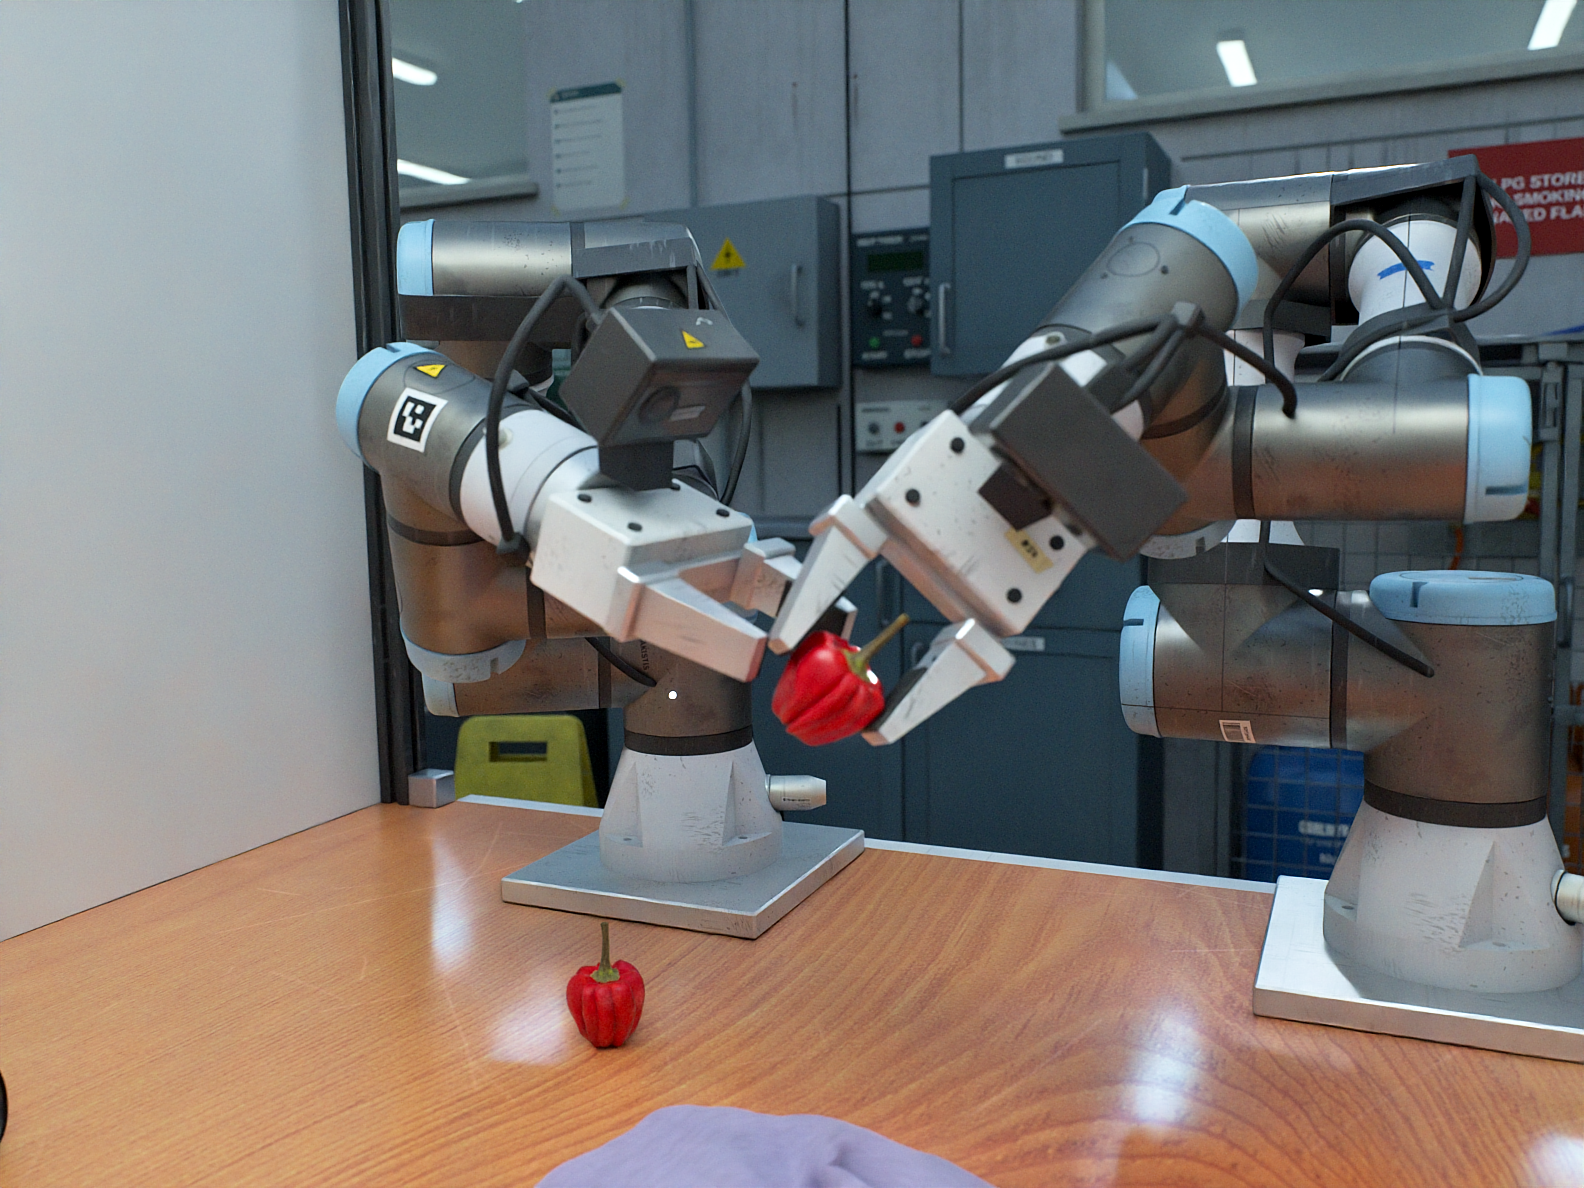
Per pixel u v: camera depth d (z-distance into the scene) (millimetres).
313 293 1049
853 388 3031
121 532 894
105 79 874
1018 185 2551
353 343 1091
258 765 1009
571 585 522
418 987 739
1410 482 554
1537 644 668
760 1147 534
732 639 480
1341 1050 641
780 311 2949
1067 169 2510
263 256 1001
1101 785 2562
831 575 489
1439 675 674
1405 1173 533
